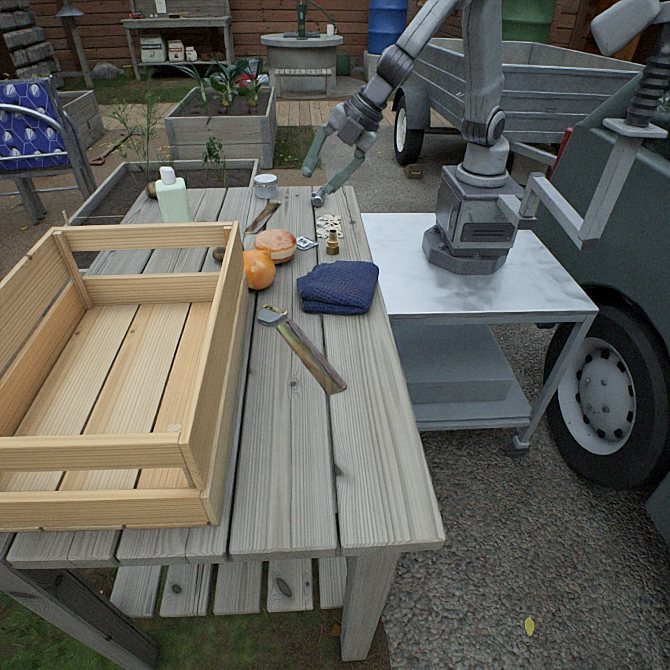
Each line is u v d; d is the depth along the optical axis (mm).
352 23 6770
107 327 696
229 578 901
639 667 959
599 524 1237
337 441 545
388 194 3096
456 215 1010
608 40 463
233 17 6599
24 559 425
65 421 548
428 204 2974
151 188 1086
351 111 671
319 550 445
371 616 731
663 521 965
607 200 584
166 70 7024
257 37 6810
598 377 1256
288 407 586
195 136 3248
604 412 1232
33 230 2617
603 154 1135
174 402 578
